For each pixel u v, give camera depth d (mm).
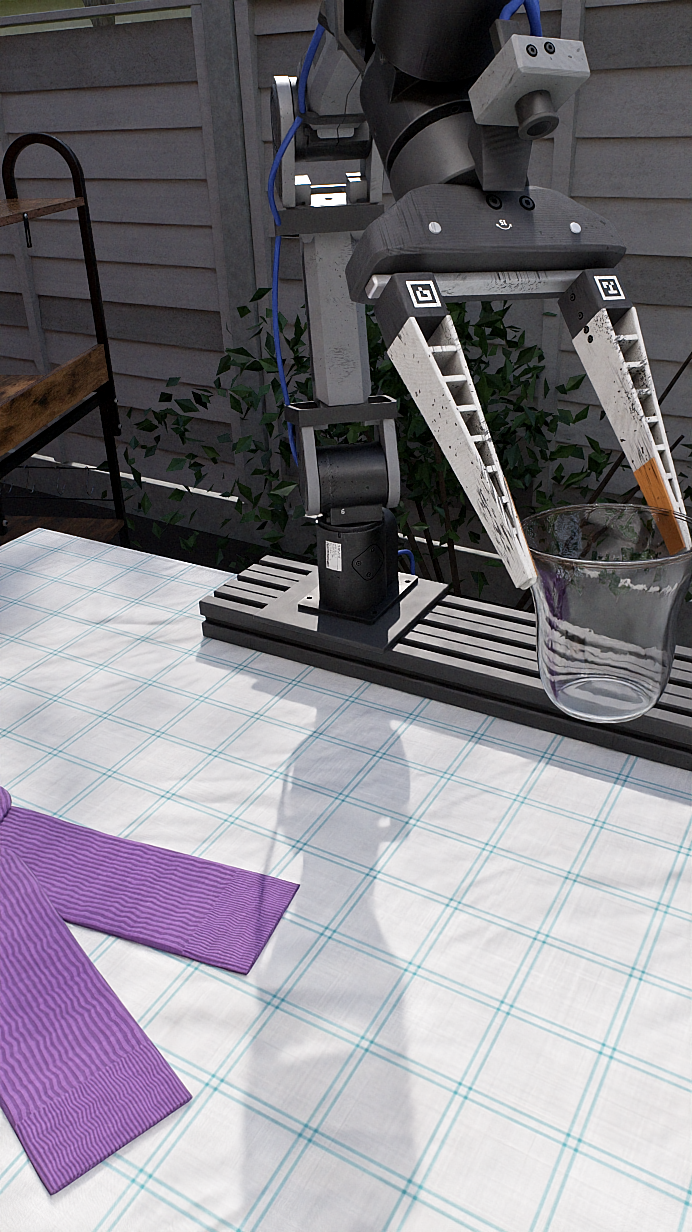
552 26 2016
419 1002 562
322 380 815
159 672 898
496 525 390
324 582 882
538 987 568
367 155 754
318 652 887
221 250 2684
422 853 671
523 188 428
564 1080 514
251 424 2876
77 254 3015
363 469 825
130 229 2866
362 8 467
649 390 436
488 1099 506
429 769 754
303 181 772
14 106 2904
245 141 2496
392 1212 457
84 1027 550
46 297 3186
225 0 2343
